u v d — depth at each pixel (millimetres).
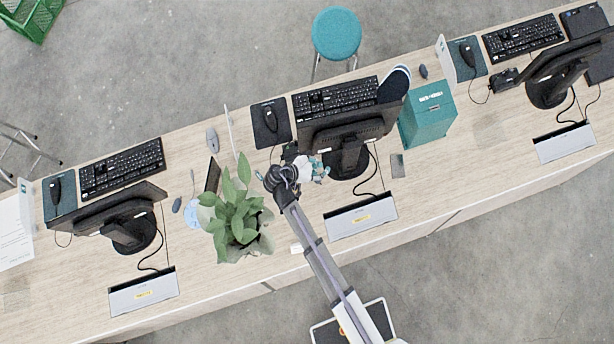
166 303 1981
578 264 2895
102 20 3422
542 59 1841
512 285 2876
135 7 3441
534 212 2988
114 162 2123
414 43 3311
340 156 2115
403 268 2920
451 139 2138
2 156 2937
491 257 2923
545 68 1921
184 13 3415
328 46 2582
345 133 1804
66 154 3159
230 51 3325
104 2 3462
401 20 3360
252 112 2189
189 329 2853
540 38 2238
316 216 2063
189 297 1985
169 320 2466
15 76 3326
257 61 3300
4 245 2055
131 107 3235
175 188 2108
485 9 3373
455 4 3387
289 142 2039
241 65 3295
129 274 2014
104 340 2381
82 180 2102
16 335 1952
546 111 2164
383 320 2603
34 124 3223
